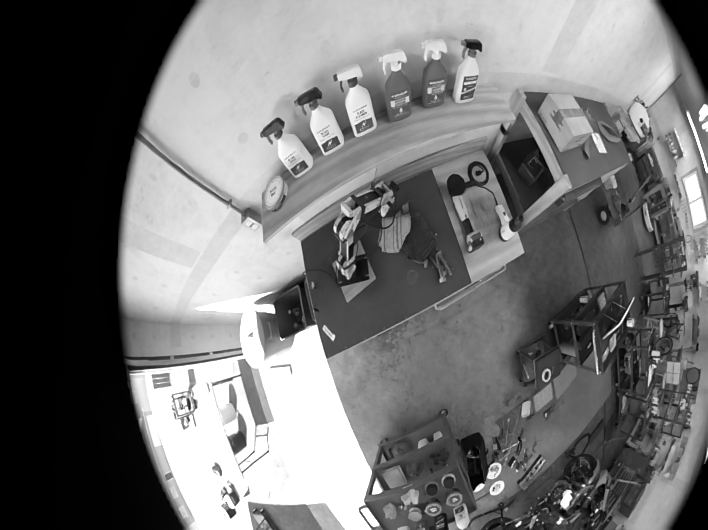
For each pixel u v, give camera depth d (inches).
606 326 48.22
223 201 17.42
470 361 75.35
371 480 44.01
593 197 89.47
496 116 27.94
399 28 15.61
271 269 46.69
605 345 47.41
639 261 88.71
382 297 43.51
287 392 68.71
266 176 22.75
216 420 35.45
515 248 46.92
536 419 73.02
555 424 72.81
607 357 46.95
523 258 81.33
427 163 45.73
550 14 13.77
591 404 74.40
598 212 86.31
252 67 8.51
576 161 31.17
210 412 35.21
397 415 71.38
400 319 43.18
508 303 78.73
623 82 24.48
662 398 55.33
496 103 28.38
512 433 71.98
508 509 66.13
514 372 75.53
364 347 73.90
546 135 31.23
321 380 70.99
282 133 17.41
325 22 10.61
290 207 24.40
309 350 72.11
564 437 71.89
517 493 67.66
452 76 25.81
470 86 24.70
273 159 21.44
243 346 47.84
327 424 68.66
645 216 89.68
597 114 35.41
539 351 72.33
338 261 35.49
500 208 45.43
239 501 45.80
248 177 19.77
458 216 45.84
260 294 53.81
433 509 35.73
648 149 72.49
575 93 34.06
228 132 11.51
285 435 65.42
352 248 33.98
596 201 89.38
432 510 35.67
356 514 62.53
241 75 7.97
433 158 44.90
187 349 22.95
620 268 85.63
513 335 77.32
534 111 31.83
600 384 75.95
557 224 84.63
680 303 59.71
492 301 78.48
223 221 20.64
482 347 76.20
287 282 60.93
